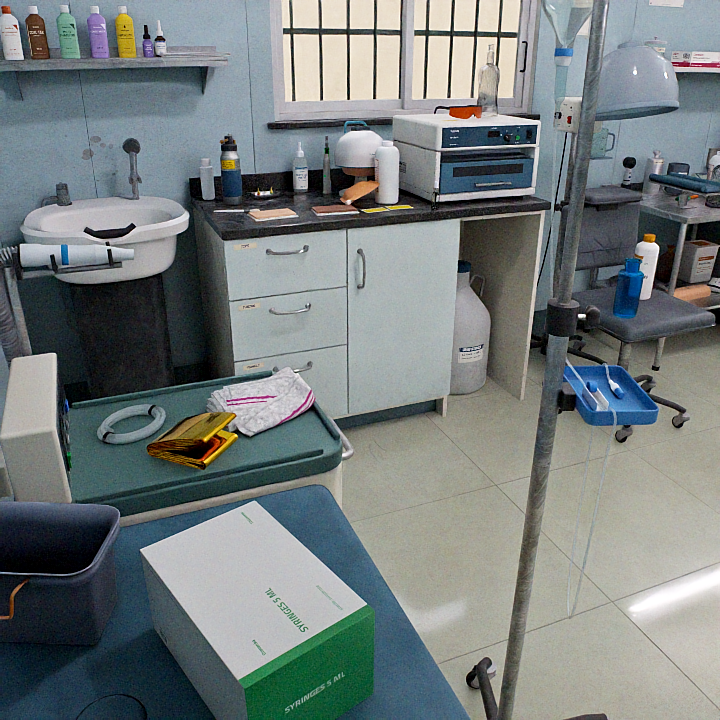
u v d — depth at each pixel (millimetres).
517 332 2850
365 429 2692
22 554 877
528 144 2493
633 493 2304
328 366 2458
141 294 2265
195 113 2505
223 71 2484
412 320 2518
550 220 3313
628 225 2749
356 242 2306
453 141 2373
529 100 3038
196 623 699
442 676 804
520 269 2756
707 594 1869
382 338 2499
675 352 3386
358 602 728
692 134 3440
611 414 931
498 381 3054
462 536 2102
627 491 2315
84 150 2411
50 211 2295
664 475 2402
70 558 877
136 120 2438
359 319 2430
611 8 2981
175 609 745
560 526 2145
